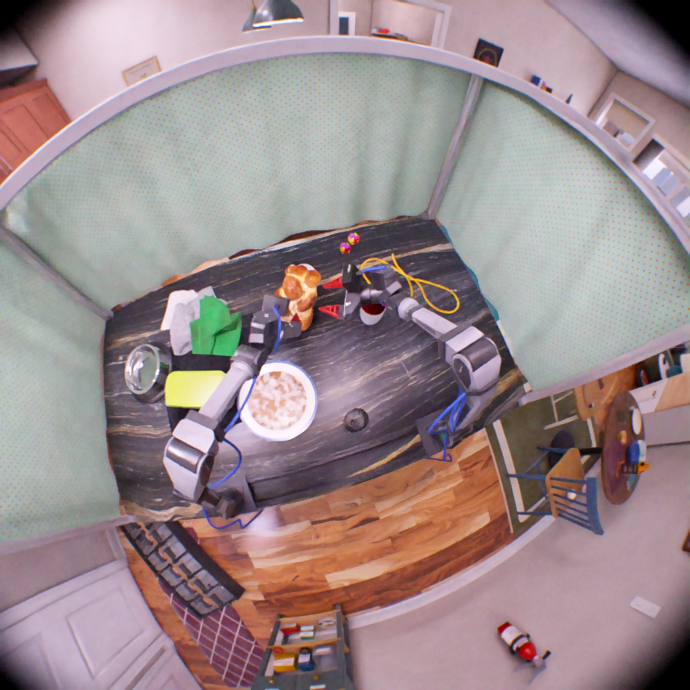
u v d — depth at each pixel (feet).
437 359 2.873
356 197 3.028
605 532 2.192
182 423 1.384
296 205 2.967
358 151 2.333
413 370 2.831
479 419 2.641
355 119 1.907
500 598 2.607
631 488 2.301
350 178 2.681
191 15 1.976
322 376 2.808
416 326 3.002
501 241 2.518
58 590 1.408
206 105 1.304
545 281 2.049
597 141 0.680
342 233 3.458
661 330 0.780
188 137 1.560
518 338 2.778
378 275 2.186
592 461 4.755
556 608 1.509
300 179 2.586
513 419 5.370
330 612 3.647
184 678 2.117
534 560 3.108
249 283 3.185
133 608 2.815
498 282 2.801
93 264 2.179
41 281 1.602
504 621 1.940
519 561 3.420
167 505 2.267
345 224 3.429
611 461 2.608
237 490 2.289
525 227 2.009
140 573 3.773
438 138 2.247
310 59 1.161
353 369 2.834
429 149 2.409
